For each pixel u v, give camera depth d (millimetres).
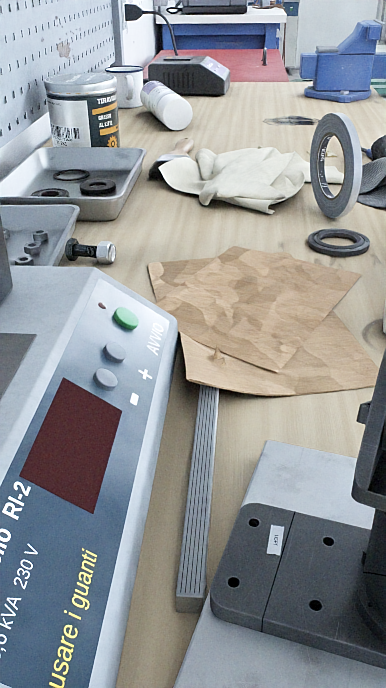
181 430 448
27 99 1005
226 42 2608
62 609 269
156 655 303
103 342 429
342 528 334
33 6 1021
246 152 998
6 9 907
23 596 263
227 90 1610
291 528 335
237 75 1867
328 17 7476
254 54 2273
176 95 1228
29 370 373
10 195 868
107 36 1567
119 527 320
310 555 319
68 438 343
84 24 1342
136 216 825
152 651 305
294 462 393
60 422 349
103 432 363
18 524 286
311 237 737
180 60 1553
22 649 246
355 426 450
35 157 975
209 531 369
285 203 861
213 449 410
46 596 269
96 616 276
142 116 1354
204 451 408
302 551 322
